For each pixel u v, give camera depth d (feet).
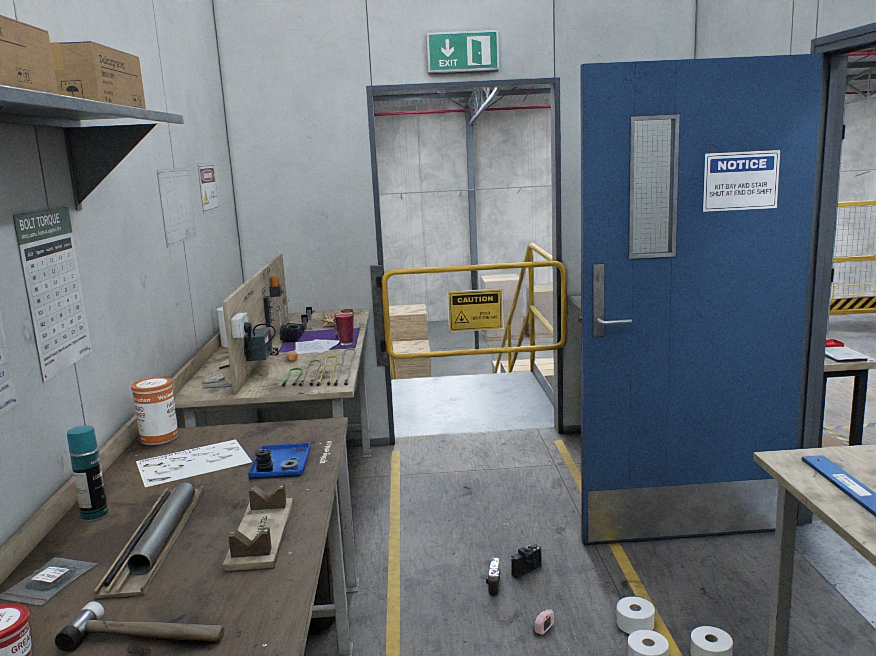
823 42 9.291
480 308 14.055
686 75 9.233
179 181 10.170
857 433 11.122
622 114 9.297
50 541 5.784
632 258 9.716
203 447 7.528
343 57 12.983
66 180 6.772
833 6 9.053
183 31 10.824
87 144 6.856
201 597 4.946
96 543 5.720
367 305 14.030
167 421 7.667
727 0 11.901
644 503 10.564
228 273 12.698
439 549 10.765
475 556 10.535
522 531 11.157
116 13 8.237
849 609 8.978
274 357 10.801
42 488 6.021
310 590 4.967
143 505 6.319
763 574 9.775
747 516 10.709
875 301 22.611
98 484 6.059
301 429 7.903
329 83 13.071
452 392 17.689
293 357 10.507
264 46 12.871
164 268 9.364
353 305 14.015
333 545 8.230
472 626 8.996
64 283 6.591
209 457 7.267
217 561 5.381
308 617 4.701
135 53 8.767
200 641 4.494
